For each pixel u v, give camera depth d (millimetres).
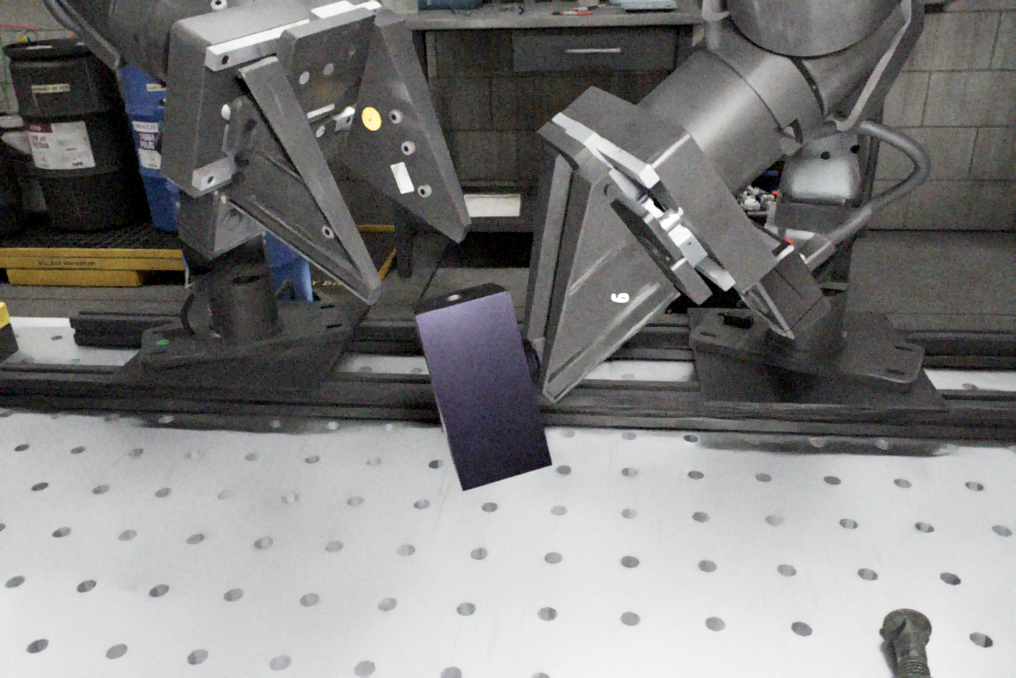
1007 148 3237
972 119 3207
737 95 331
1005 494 623
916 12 339
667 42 2630
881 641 500
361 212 3628
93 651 510
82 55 2997
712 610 526
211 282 748
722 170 338
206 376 748
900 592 535
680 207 315
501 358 345
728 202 319
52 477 678
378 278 355
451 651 502
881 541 580
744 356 746
